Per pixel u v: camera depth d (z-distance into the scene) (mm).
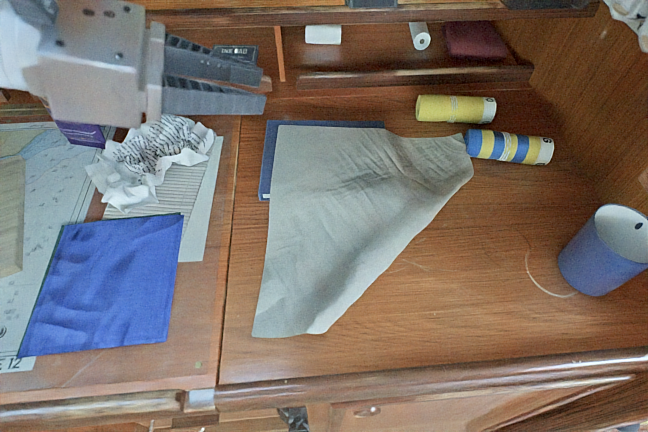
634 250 469
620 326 466
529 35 746
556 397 605
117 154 582
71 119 297
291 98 707
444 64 779
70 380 417
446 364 413
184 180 578
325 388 395
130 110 302
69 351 429
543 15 569
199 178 581
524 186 593
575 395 581
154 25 328
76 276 480
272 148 605
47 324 445
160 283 477
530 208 568
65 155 610
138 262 493
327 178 570
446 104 640
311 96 710
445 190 568
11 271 480
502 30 843
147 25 529
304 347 443
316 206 545
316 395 397
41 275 488
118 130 646
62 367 425
